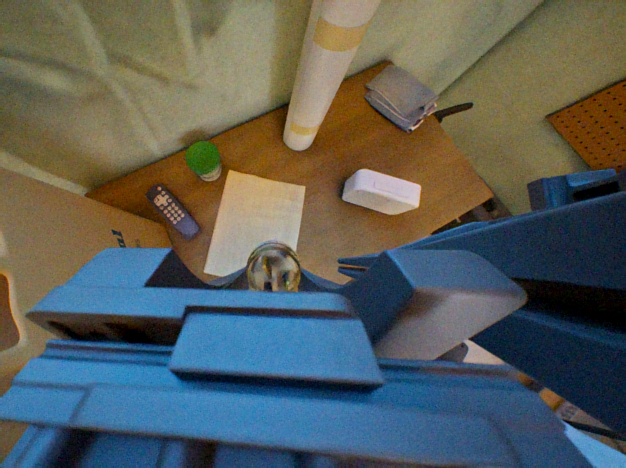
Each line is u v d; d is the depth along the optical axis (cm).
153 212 40.4
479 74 83.5
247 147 44.0
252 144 44.2
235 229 39.6
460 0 44.0
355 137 45.2
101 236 21.1
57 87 23.7
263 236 39.4
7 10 17.3
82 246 18.1
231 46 29.2
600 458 18.0
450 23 49.9
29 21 18.4
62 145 30.4
